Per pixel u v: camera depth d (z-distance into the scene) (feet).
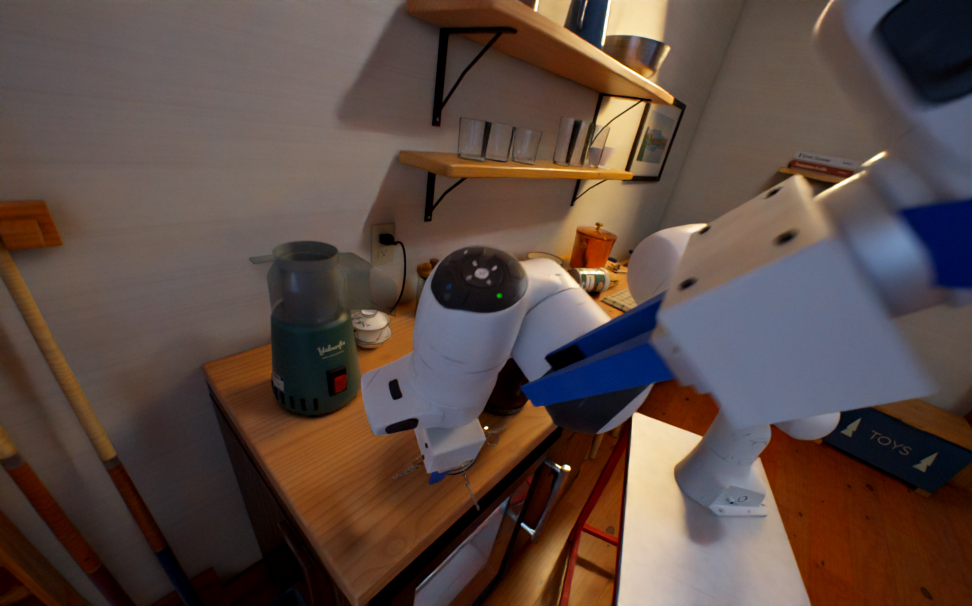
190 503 2.808
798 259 0.349
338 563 1.505
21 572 1.876
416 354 0.995
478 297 0.817
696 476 2.784
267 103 2.054
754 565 2.387
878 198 0.383
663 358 0.541
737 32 7.354
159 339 2.167
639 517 2.592
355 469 1.914
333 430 2.115
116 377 2.080
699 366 0.459
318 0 2.008
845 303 0.344
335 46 2.179
